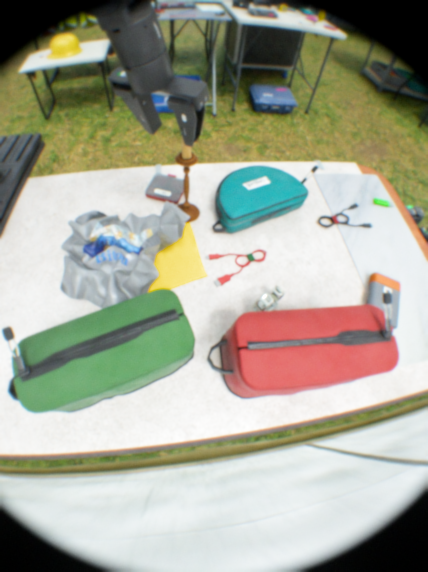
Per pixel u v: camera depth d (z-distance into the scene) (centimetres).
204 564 25.7
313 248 55.2
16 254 50.4
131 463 95.7
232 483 60.7
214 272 51.1
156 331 32.7
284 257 53.7
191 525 38.6
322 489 45.1
